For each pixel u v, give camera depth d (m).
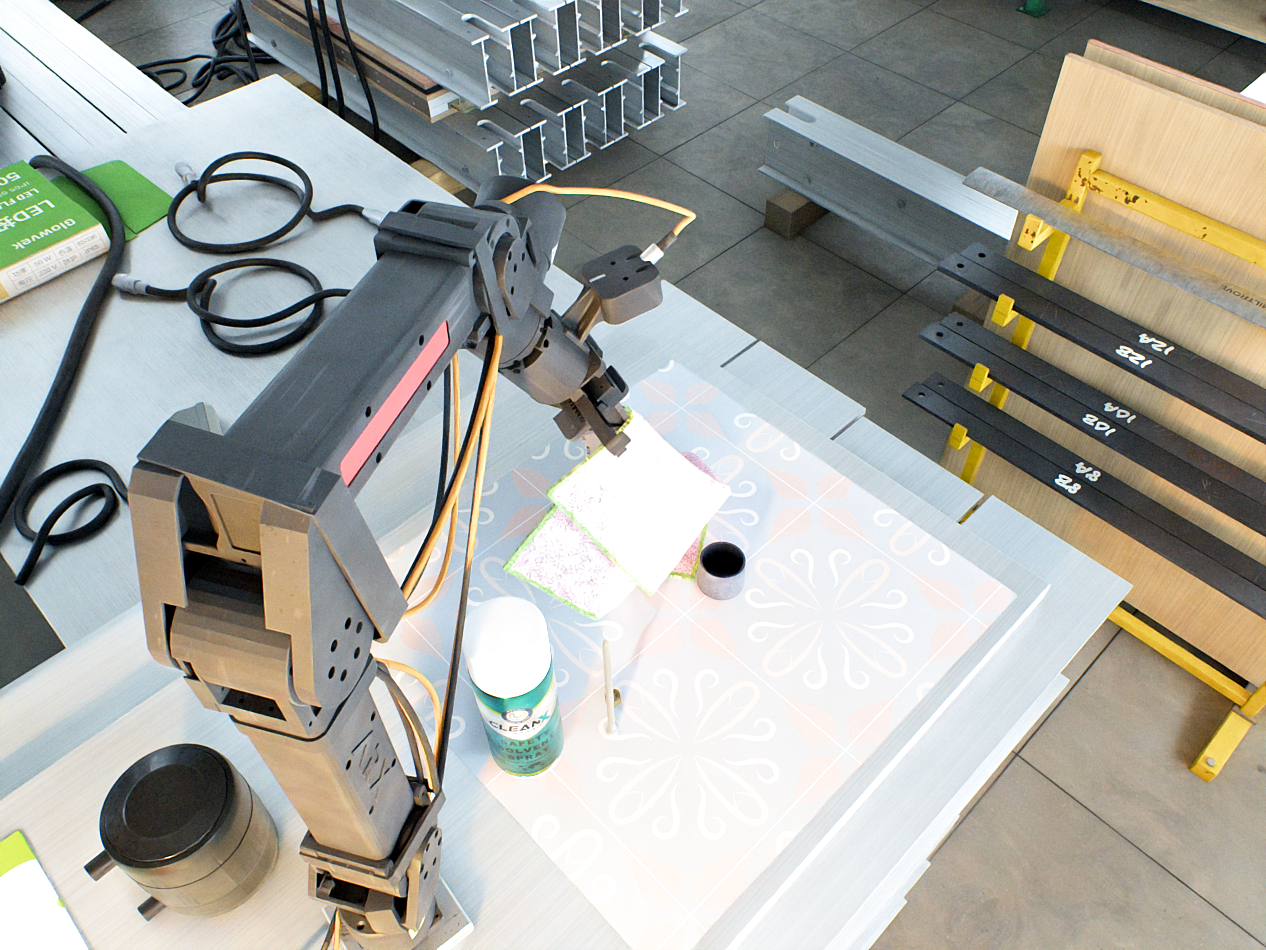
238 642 0.445
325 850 0.630
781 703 0.867
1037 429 2.040
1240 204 1.472
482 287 0.575
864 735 0.848
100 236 1.847
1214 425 1.731
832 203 2.977
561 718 0.859
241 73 3.596
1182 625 2.064
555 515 0.850
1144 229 1.607
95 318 1.755
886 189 2.809
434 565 0.962
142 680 0.913
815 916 0.779
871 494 1.018
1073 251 1.728
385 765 0.588
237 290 1.803
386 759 0.590
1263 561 1.825
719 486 0.921
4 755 0.867
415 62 2.900
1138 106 1.493
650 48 3.276
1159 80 1.515
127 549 1.435
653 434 0.827
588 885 0.769
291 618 0.431
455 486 0.554
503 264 0.579
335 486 0.418
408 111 3.121
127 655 0.930
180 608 0.451
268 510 0.413
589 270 0.706
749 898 0.764
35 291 1.802
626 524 0.862
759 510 1.004
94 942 0.746
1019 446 1.924
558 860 0.782
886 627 0.916
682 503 0.879
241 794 0.715
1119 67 1.547
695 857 0.783
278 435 0.448
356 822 0.581
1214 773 1.908
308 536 0.411
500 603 0.713
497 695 0.710
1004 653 0.927
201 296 1.746
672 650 0.901
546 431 1.075
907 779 0.850
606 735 0.849
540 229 0.663
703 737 0.847
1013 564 0.961
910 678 0.882
